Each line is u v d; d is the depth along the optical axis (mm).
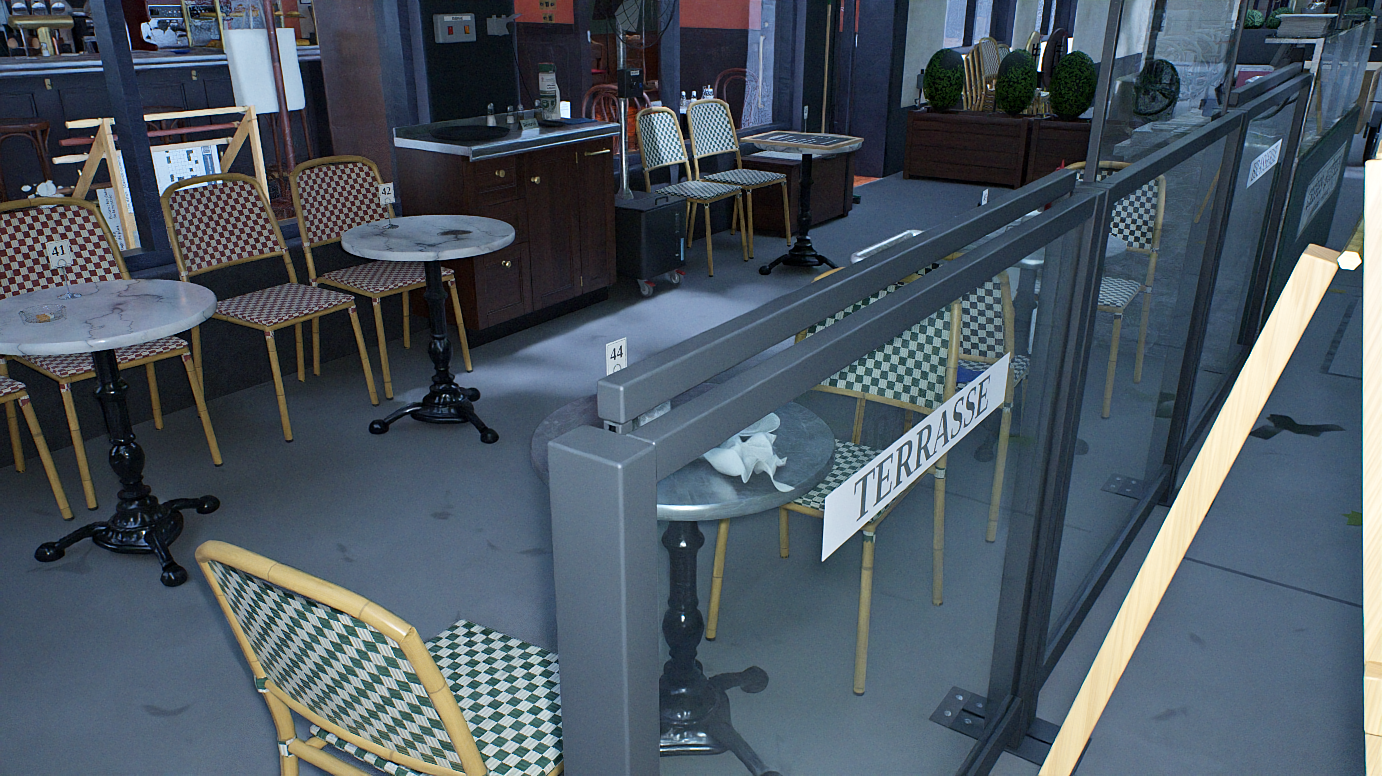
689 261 6297
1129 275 4652
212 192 3962
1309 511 3343
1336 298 5536
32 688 2518
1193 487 772
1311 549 3122
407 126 4683
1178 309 3175
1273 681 2540
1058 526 2161
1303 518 3300
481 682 1794
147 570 3008
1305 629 2742
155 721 2402
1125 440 3849
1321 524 3264
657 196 5694
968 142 8491
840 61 9038
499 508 3351
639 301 5512
